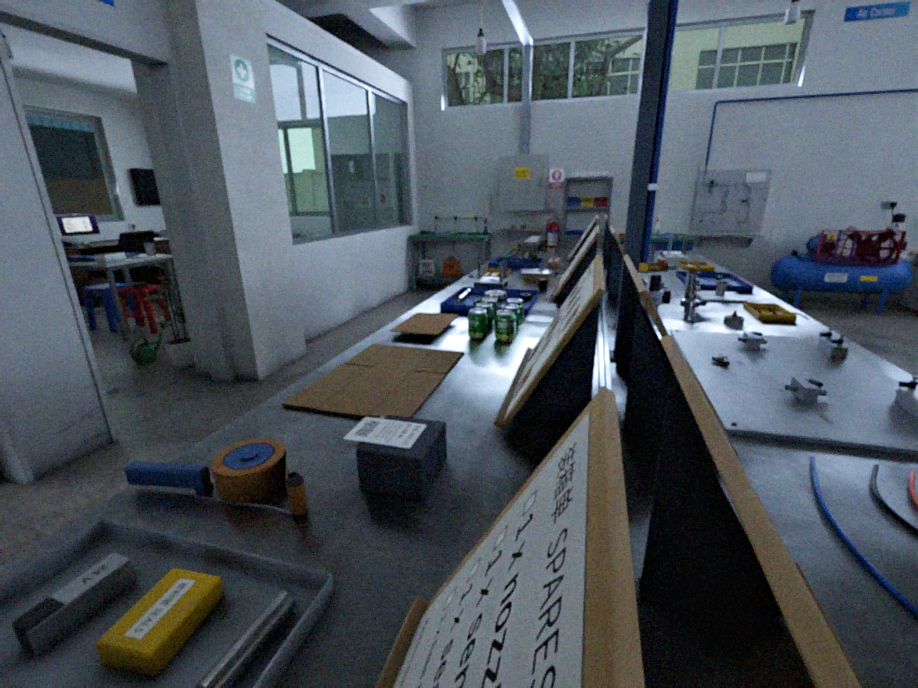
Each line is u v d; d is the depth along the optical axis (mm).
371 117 5127
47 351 2159
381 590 522
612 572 179
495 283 2167
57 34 2171
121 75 5238
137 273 5763
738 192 5364
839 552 569
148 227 6926
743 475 239
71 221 5744
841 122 4916
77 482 2136
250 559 539
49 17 2066
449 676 278
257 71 3049
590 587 186
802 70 4904
